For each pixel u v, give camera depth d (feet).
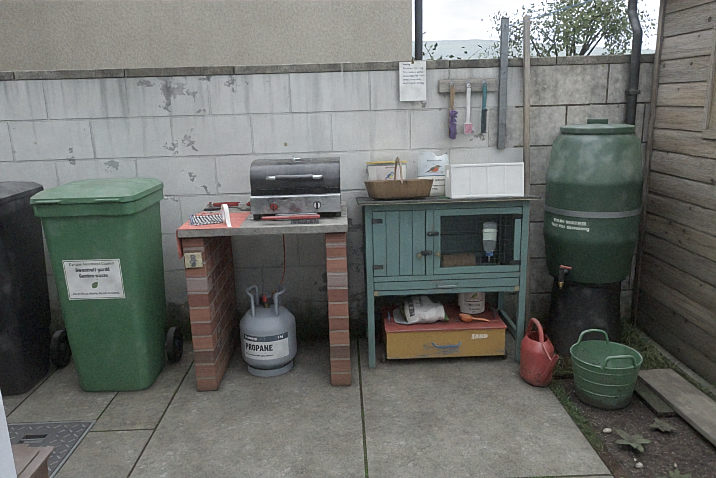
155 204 9.932
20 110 10.632
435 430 8.350
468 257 10.835
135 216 9.027
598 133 9.530
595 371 8.756
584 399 9.082
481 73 10.694
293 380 9.969
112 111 10.679
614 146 9.419
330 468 7.563
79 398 9.574
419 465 7.569
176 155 10.899
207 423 8.712
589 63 10.684
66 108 10.646
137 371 9.622
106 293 9.210
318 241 11.369
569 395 9.399
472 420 8.580
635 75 10.589
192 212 11.164
